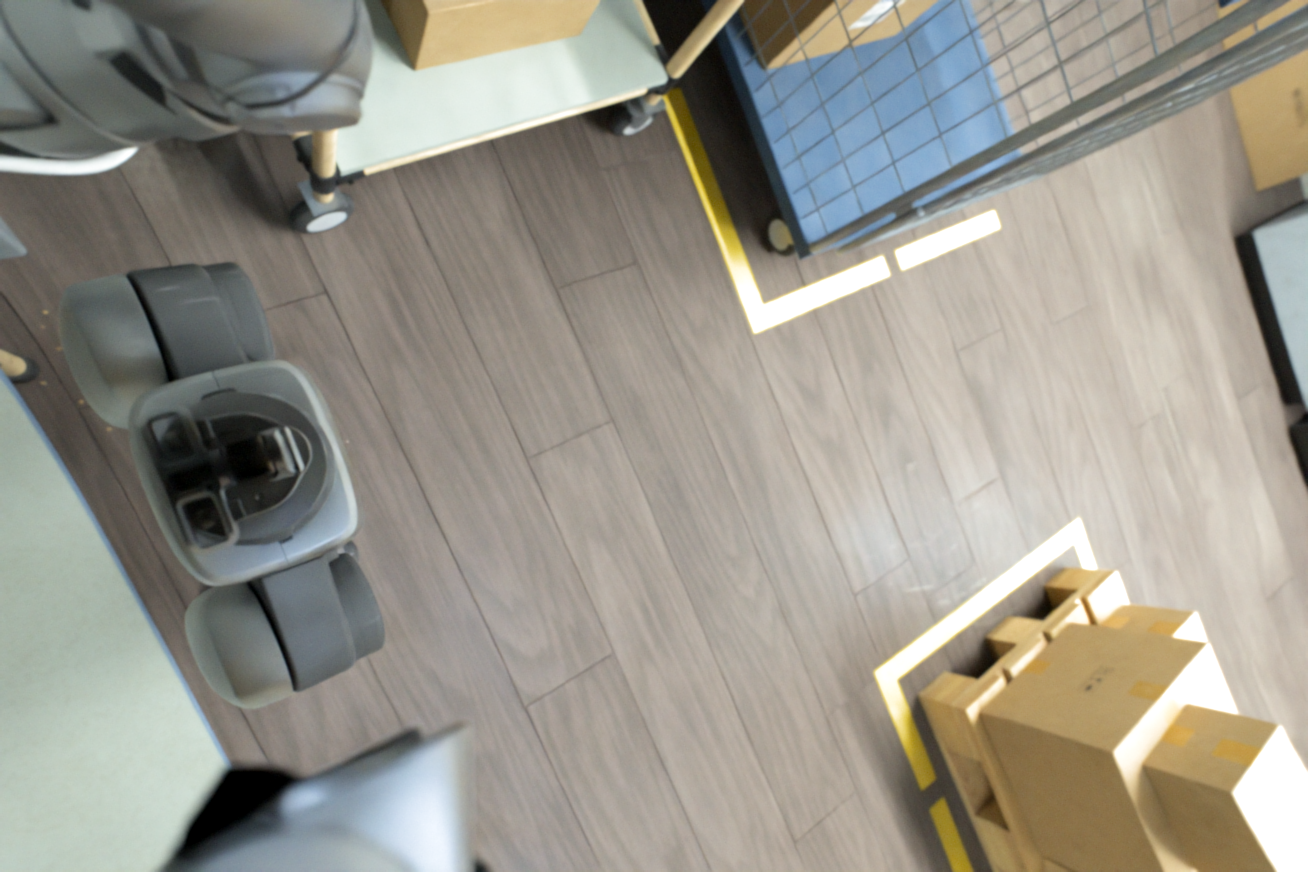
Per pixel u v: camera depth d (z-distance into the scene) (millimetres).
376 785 162
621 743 1362
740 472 1514
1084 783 1409
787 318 1591
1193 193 2328
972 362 1838
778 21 1318
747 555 1509
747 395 1533
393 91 1037
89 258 1049
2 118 358
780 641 1533
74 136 366
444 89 1069
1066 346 2004
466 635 1248
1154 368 2180
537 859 1280
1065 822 1510
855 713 1608
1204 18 2383
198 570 445
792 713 1535
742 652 1490
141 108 347
